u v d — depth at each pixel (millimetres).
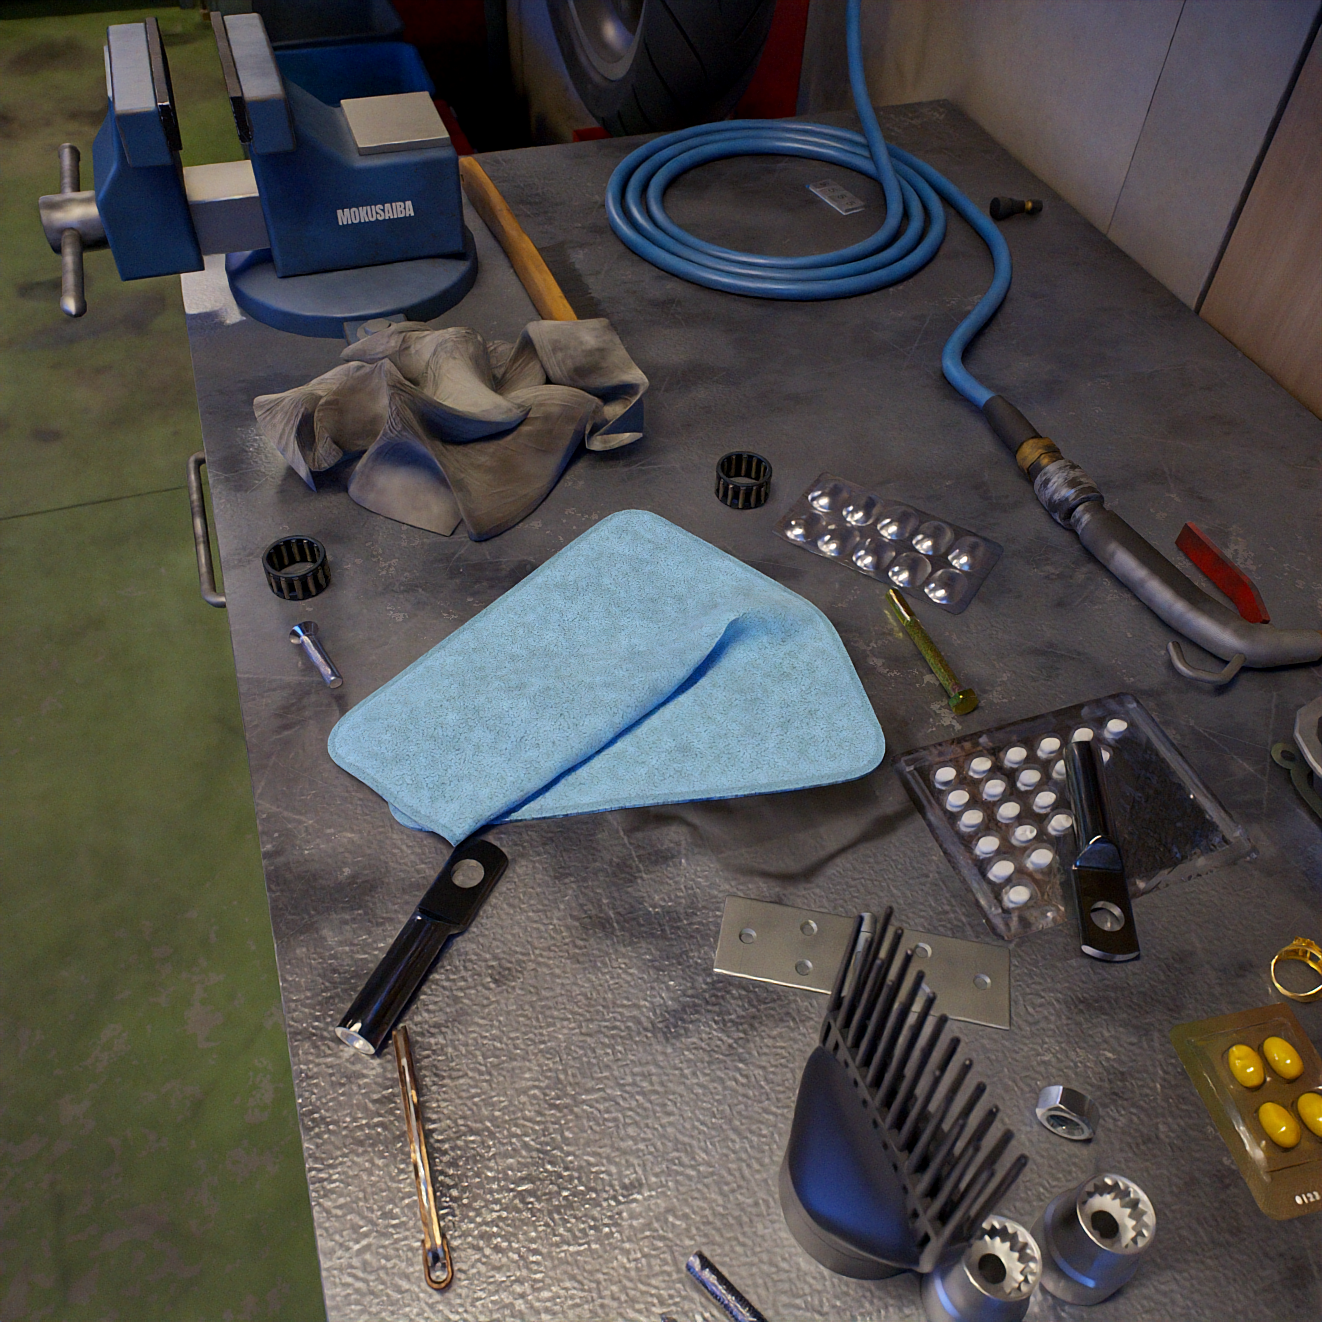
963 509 648
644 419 693
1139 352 759
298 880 478
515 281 791
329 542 613
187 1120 1249
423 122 726
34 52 3070
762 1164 409
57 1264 1152
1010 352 754
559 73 2173
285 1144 1236
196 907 1419
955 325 773
